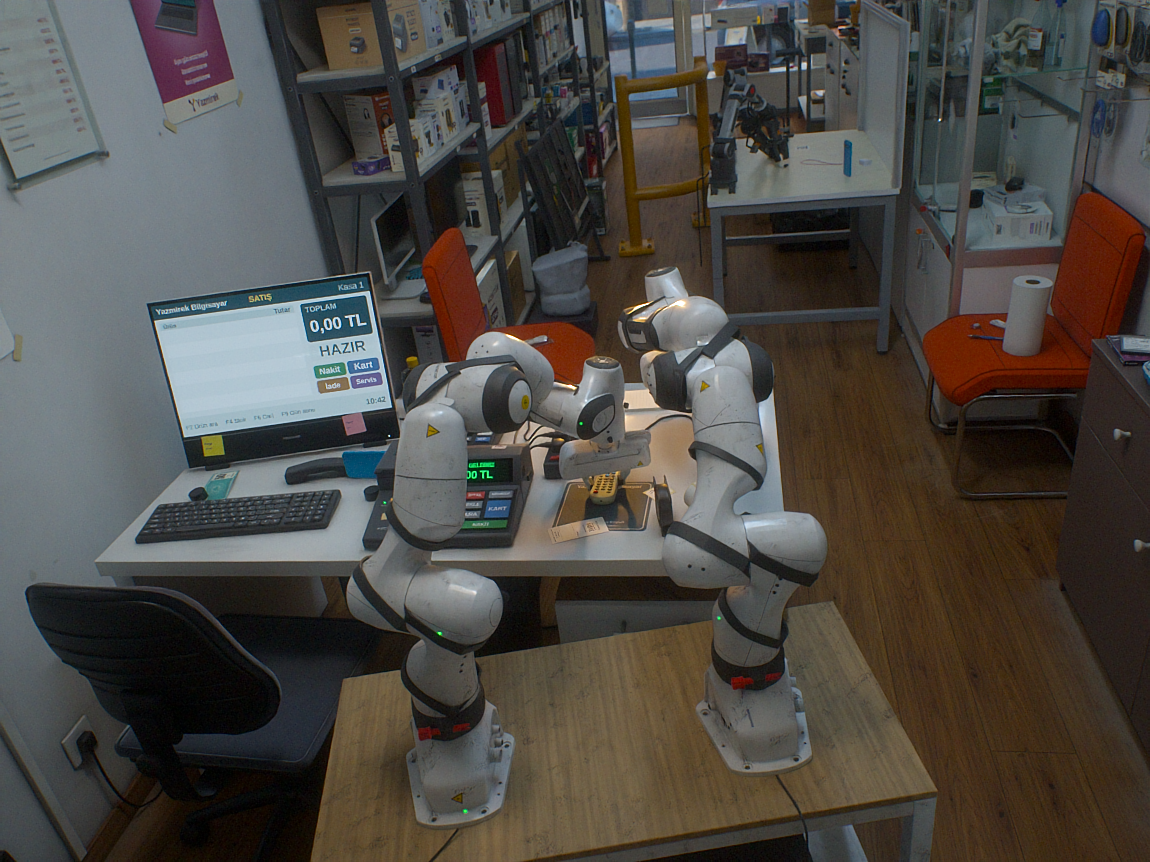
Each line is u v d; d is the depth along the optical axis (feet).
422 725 4.786
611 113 27.910
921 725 7.453
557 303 15.102
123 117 7.682
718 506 4.570
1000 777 6.936
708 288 16.878
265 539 6.513
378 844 4.648
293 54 10.670
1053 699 7.540
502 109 14.888
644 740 5.055
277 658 6.757
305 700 6.305
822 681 5.296
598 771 4.902
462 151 13.677
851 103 19.518
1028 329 9.352
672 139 29.036
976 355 9.685
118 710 5.800
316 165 10.743
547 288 14.984
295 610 8.990
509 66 15.327
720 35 40.999
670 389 5.036
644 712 5.236
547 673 5.601
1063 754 7.056
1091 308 9.269
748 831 4.562
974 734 7.316
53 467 6.797
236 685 5.493
